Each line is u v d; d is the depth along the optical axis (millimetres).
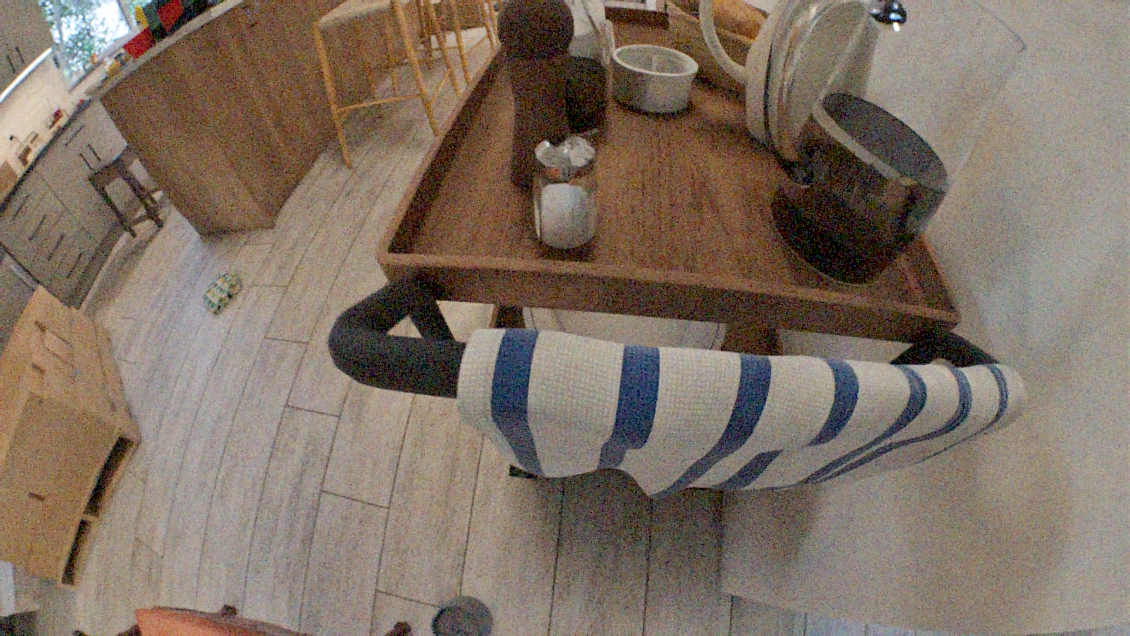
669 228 271
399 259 219
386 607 701
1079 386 110
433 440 904
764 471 177
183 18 486
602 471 743
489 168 306
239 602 650
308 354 1016
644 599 726
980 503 192
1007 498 163
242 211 1199
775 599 500
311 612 672
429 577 744
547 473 207
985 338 216
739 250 262
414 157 1464
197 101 749
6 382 377
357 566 743
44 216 744
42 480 414
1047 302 145
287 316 1083
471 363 121
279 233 1277
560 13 177
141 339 1040
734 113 364
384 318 171
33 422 394
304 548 751
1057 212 126
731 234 270
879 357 375
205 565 681
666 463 156
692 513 819
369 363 128
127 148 1017
